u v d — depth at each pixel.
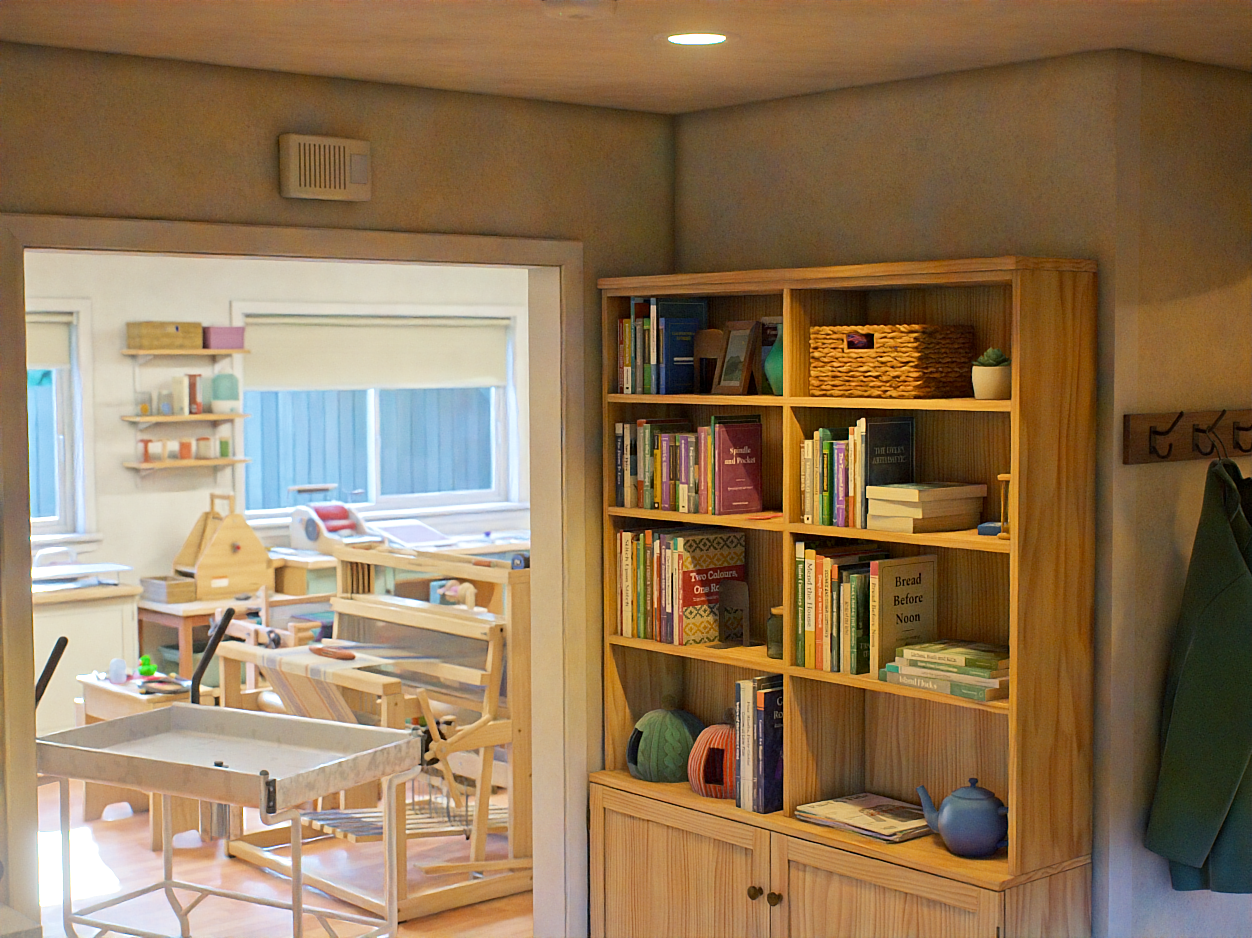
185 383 9.188
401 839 5.871
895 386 3.707
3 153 3.431
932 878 3.602
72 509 9.120
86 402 9.025
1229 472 3.740
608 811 4.358
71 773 4.910
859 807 3.949
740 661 4.058
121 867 6.551
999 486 3.801
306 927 5.851
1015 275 3.449
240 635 7.500
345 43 3.467
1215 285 3.827
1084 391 3.591
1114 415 3.609
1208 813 3.648
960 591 3.890
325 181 3.830
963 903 3.545
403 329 10.308
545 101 4.266
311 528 9.487
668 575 4.248
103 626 8.512
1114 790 3.663
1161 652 3.752
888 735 4.061
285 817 4.588
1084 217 3.640
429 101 4.053
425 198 4.057
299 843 4.637
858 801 4.002
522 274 10.775
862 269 3.717
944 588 3.923
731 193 4.392
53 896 6.203
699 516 4.138
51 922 5.918
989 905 3.497
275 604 7.394
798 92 4.149
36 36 3.373
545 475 4.387
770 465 4.303
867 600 3.846
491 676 6.141
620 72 3.841
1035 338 3.481
